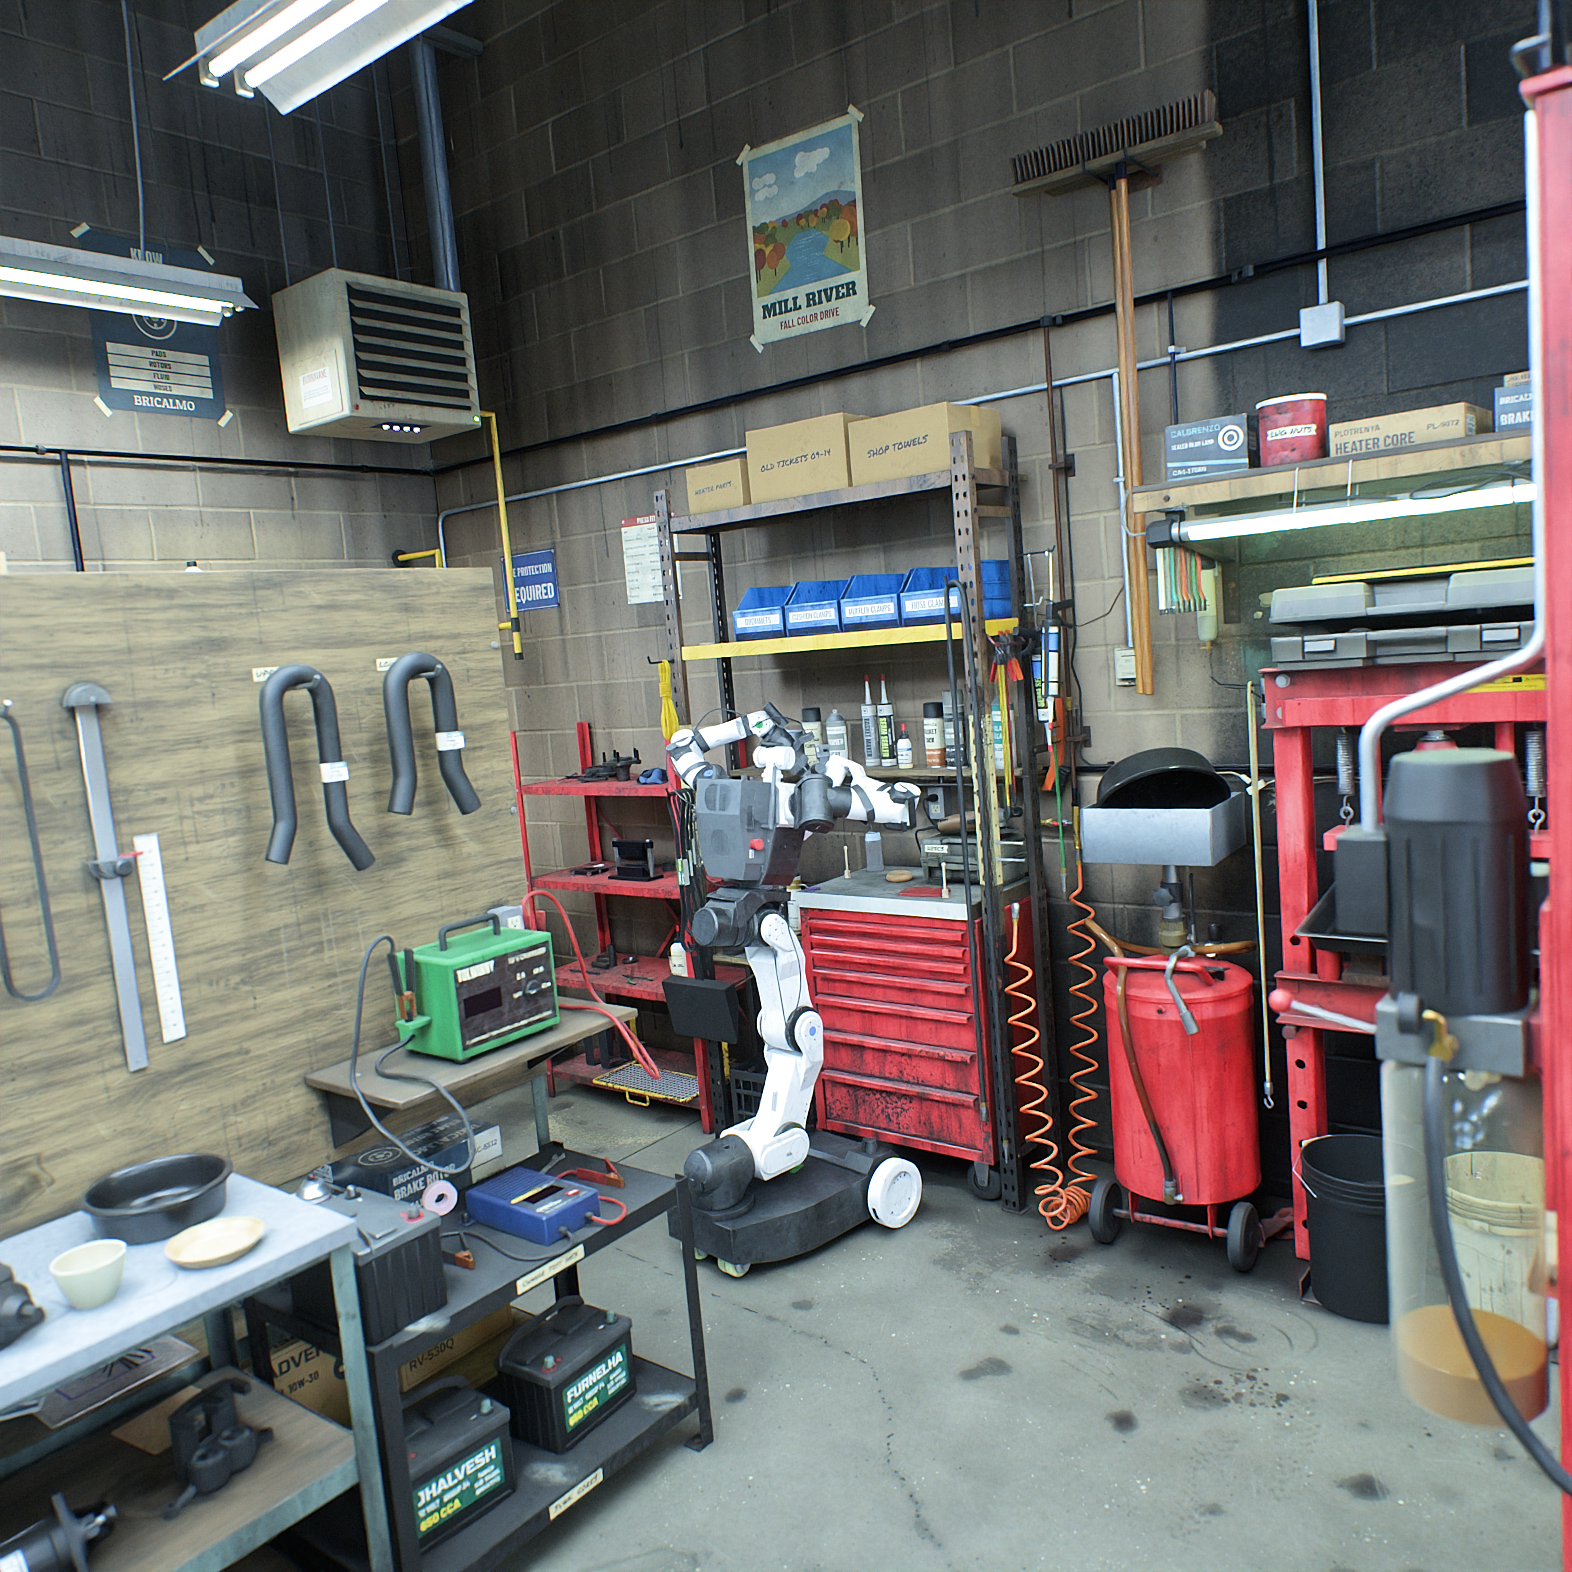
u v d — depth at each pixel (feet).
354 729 8.731
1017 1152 12.603
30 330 14.655
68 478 14.793
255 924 8.172
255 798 8.170
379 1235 7.392
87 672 7.363
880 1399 9.782
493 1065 8.313
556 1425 8.664
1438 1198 5.009
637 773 17.076
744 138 14.663
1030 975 12.127
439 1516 7.918
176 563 15.976
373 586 8.846
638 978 16.350
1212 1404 9.370
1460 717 9.585
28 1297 5.942
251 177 16.743
